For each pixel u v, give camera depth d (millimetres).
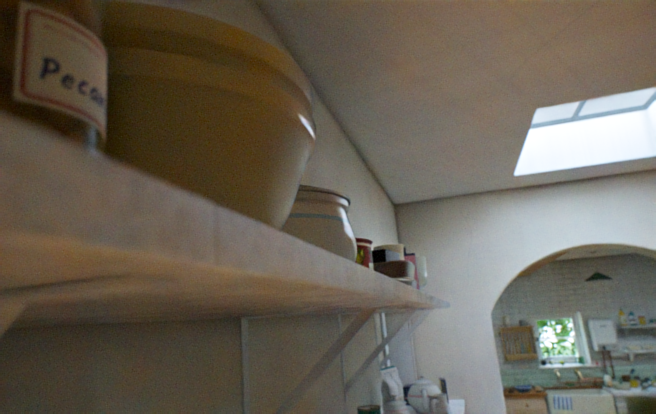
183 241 135
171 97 294
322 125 1787
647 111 2979
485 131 2302
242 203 334
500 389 3208
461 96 1906
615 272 6809
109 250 107
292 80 365
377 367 2144
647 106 2949
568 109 2970
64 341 522
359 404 1732
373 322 2205
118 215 111
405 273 1373
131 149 290
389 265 1359
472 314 3351
